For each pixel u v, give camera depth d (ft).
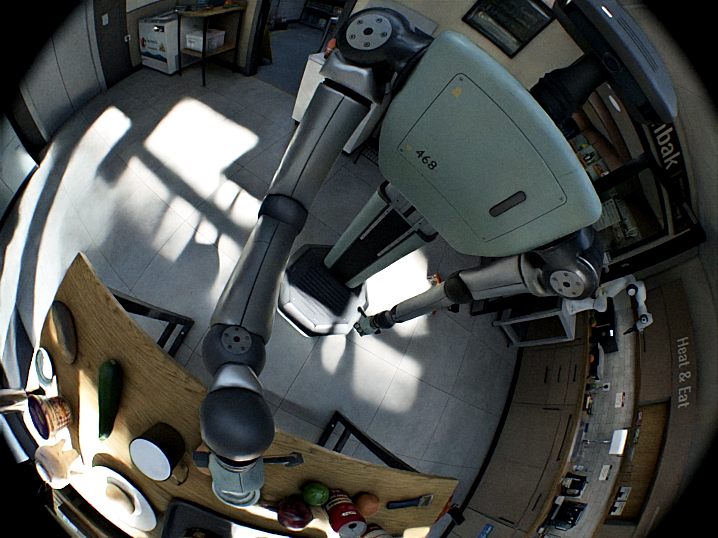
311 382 4.073
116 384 0.659
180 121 4.228
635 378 2.817
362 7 2.887
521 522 2.238
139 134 3.550
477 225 0.996
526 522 2.131
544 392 4.852
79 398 0.486
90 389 0.577
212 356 0.580
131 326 0.893
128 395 0.744
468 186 0.878
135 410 0.735
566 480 2.290
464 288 1.827
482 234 1.012
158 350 0.952
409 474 1.319
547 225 0.735
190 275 3.658
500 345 6.600
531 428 4.417
